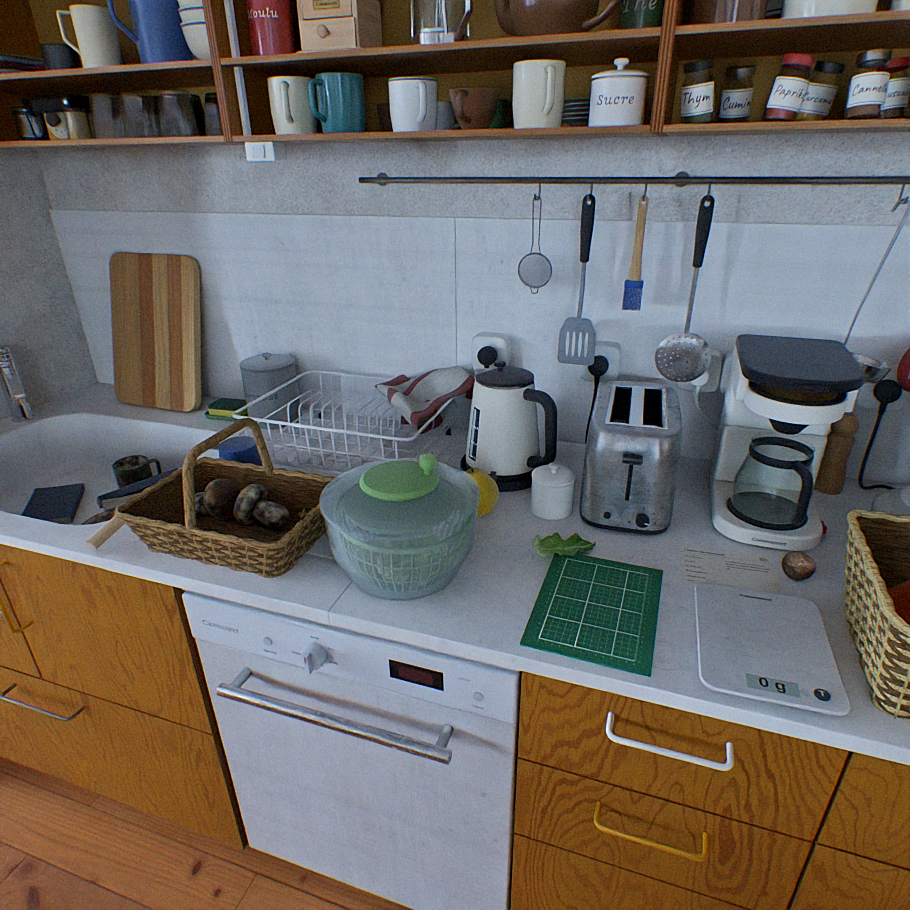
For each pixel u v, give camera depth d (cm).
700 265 114.0
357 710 103.4
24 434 158.7
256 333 161.7
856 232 109.9
